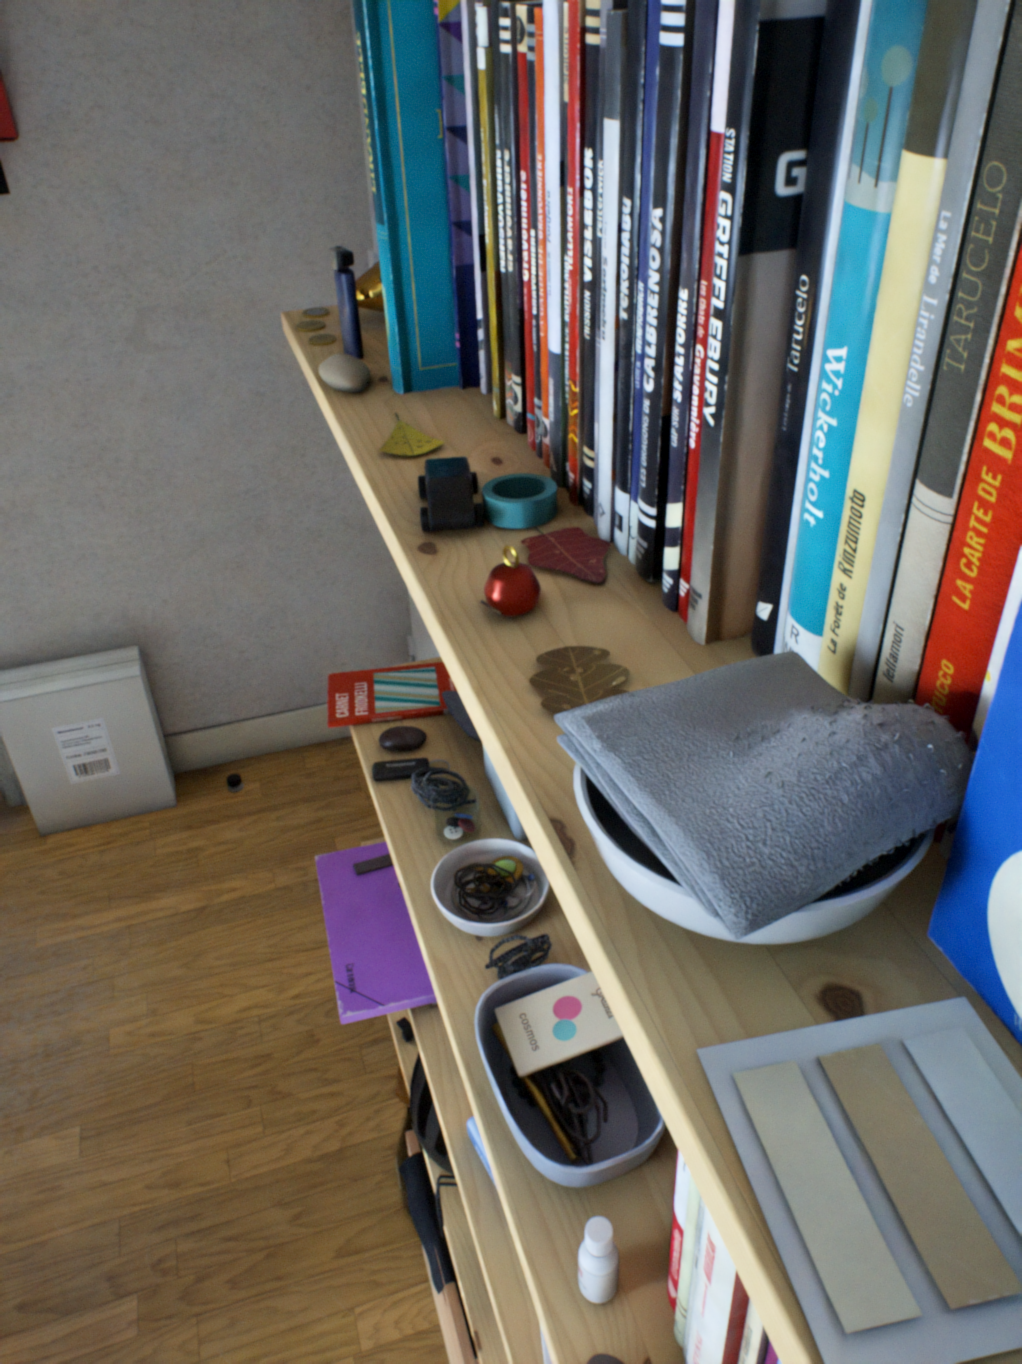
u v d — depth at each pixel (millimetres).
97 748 2254
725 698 371
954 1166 286
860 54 339
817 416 397
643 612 517
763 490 455
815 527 413
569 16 482
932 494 342
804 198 379
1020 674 282
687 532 483
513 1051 741
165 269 1916
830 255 374
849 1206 276
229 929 2096
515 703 461
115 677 2183
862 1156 289
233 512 2199
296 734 2532
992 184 293
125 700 2212
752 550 470
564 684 467
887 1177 282
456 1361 1304
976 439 321
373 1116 1758
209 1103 1788
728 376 420
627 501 546
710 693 374
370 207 1909
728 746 345
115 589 2213
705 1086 308
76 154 1784
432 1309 1514
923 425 343
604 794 350
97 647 2271
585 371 560
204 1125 1756
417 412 741
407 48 654
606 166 475
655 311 466
